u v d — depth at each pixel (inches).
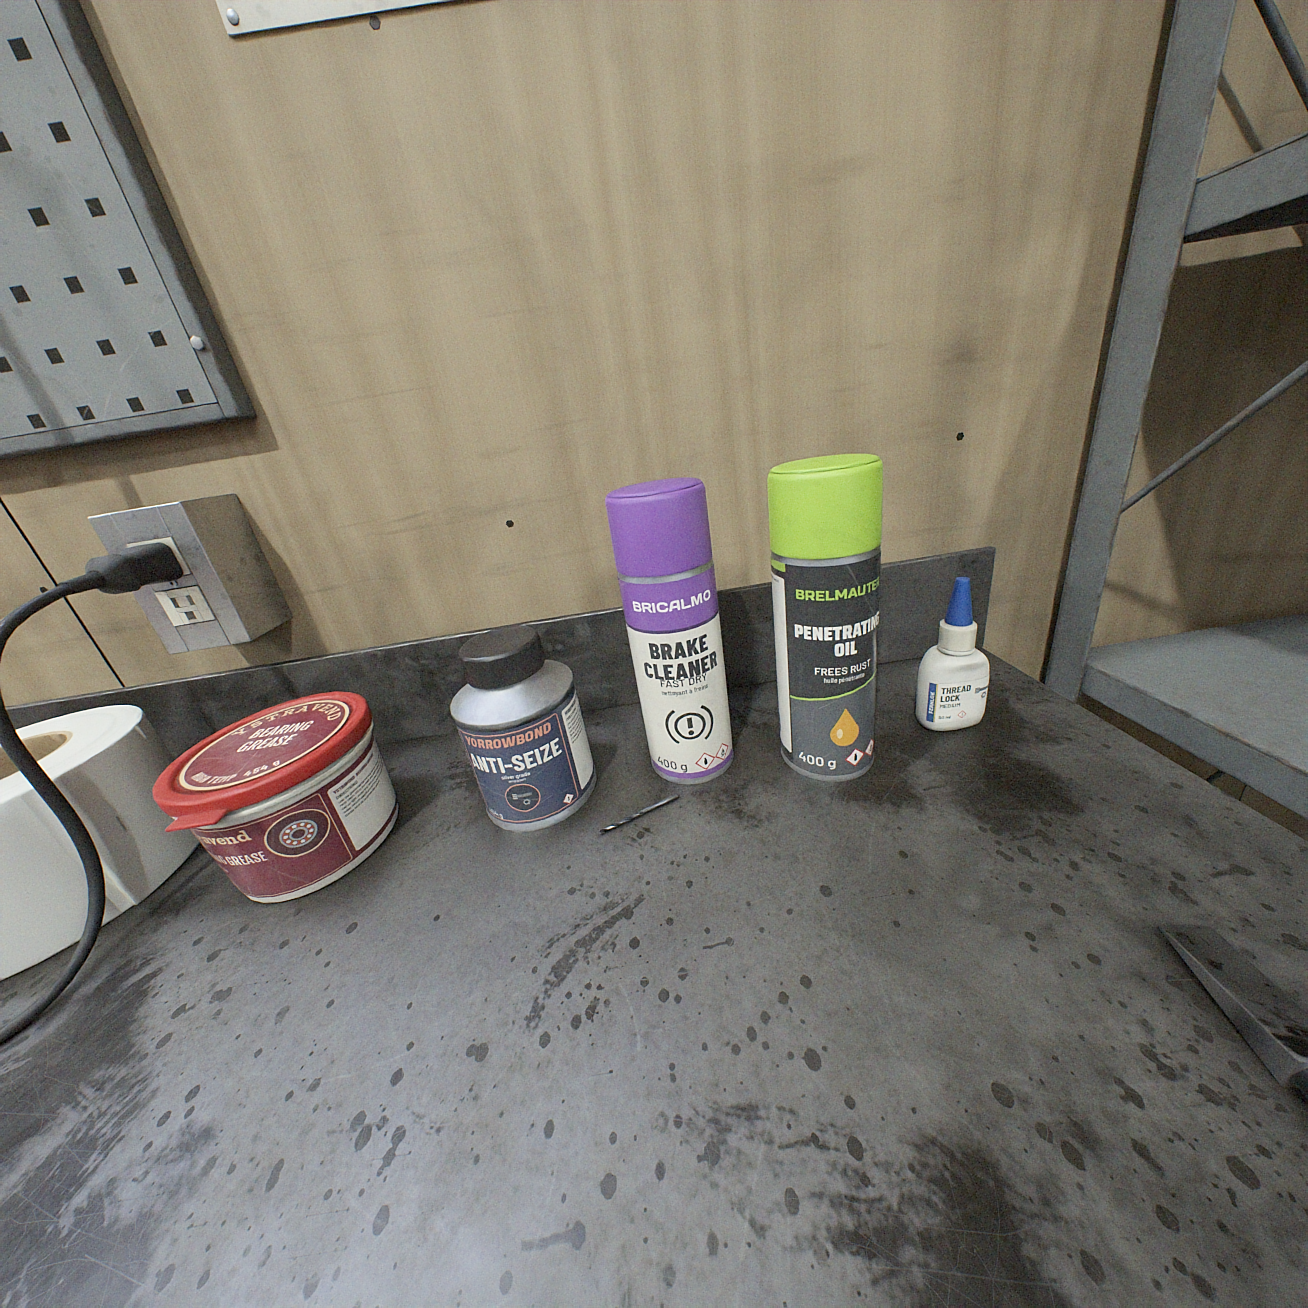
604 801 13.41
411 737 17.94
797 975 8.59
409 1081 8.01
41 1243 6.88
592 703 17.82
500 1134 7.21
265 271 13.41
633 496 10.64
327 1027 8.99
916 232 13.90
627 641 16.94
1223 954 7.55
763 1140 6.72
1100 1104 6.54
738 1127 6.88
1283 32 11.87
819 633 11.21
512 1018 8.65
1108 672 16.55
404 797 14.91
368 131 12.42
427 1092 7.83
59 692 17.83
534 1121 7.29
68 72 11.18
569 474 15.90
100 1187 7.35
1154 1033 7.13
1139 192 13.83
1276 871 8.98
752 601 16.62
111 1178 7.43
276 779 10.62
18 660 17.27
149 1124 8.01
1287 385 10.95
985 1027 7.50
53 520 15.56
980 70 12.63
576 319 14.25
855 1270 5.61
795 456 16.08
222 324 13.82
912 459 16.33
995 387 15.61
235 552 15.16
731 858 11.06
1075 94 12.92
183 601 14.58
